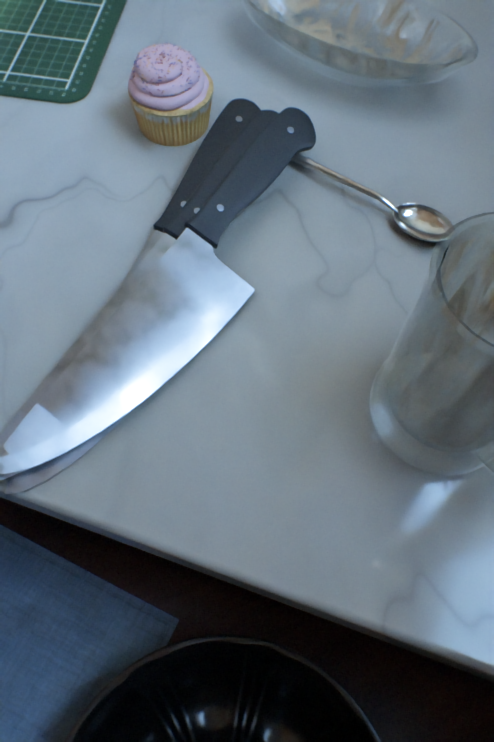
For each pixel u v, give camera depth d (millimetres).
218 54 525
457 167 472
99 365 362
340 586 324
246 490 347
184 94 439
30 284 407
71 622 565
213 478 349
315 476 352
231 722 530
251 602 580
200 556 329
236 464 354
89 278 411
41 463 339
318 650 563
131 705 503
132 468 350
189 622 570
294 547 333
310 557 331
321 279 417
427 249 433
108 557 595
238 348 390
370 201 452
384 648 567
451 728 537
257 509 342
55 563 589
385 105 502
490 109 504
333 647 564
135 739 519
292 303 407
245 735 525
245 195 422
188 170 436
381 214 447
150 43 528
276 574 326
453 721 540
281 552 331
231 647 487
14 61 508
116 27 537
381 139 483
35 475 344
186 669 515
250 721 531
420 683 553
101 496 342
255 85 508
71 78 500
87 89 495
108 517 337
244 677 531
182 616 572
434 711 543
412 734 534
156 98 437
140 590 581
